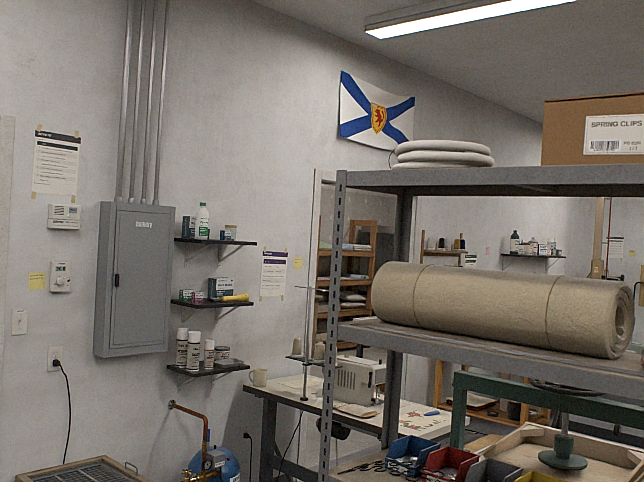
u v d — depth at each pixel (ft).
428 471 5.803
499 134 19.665
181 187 10.931
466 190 6.210
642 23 11.707
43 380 9.265
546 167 4.550
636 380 4.086
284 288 12.931
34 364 9.153
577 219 25.071
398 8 11.845
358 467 6.109
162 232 10.285
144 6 10.010
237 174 11.855
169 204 10.766
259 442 12.630
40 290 9.170
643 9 11.021
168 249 10.408
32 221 9.032
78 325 9.640
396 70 15.441
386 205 34.185
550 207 22.960
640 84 15.997
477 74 16.150
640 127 4.272
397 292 5.859
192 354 10.546
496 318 5.192
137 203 10.303
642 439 14.530
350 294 30.130
